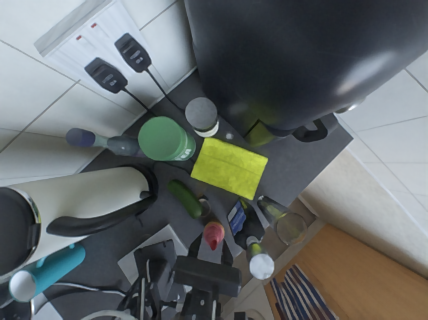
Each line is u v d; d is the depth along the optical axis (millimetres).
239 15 93
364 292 620
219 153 335
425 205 322
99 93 230
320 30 67
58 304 312
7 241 112
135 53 183
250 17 88
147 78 278
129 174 269
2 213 113
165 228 315
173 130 223
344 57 67
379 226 547
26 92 161
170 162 338
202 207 331
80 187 174
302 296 748
